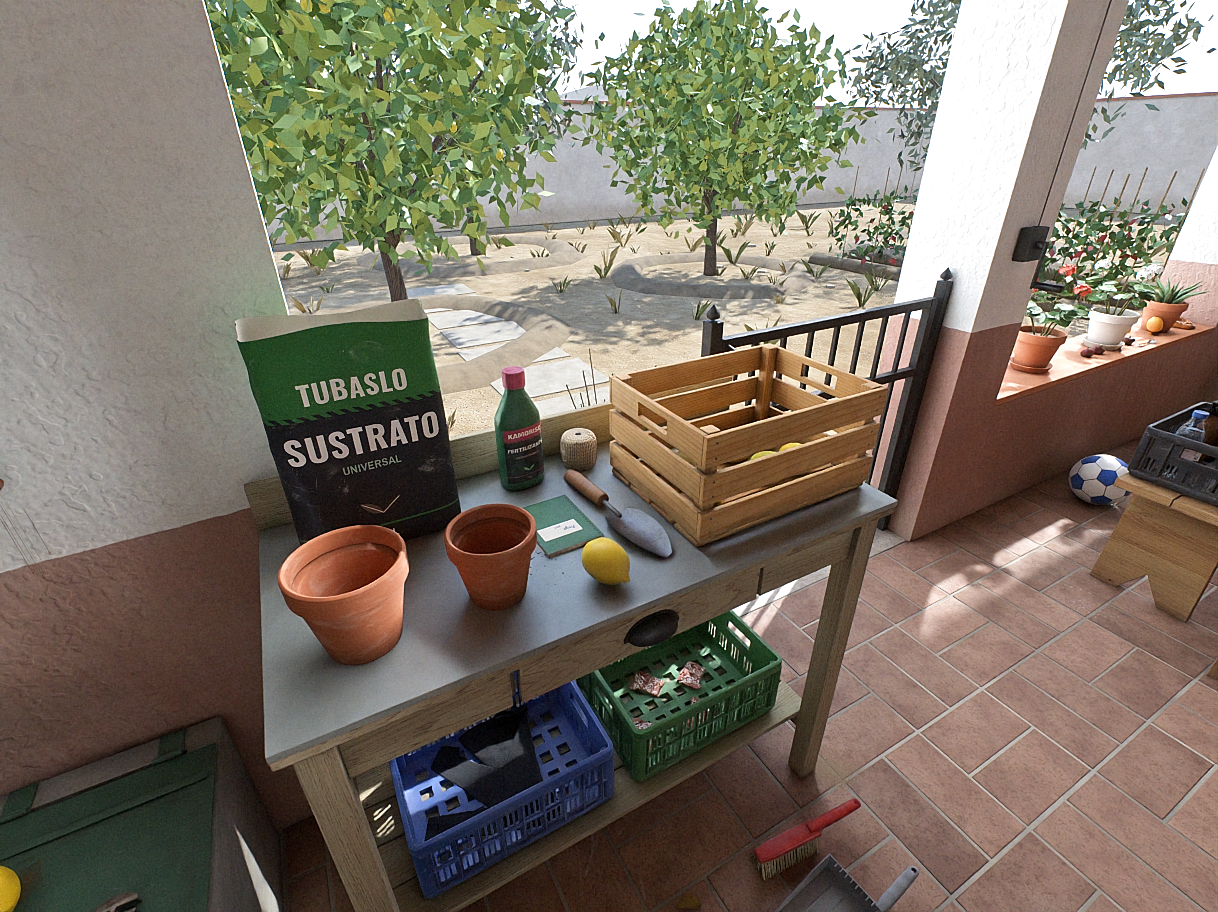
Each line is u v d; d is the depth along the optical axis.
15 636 0.929
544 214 11.606
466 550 0.852
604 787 1.190
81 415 0.853
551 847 1.141
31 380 0.809
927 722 1.588
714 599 0.969
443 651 0.767
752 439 0.901
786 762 1.490
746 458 1.155
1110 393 2.664
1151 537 1.928
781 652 1.811
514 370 1.036
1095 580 2.090
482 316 5.425
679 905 1.208
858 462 1.070
